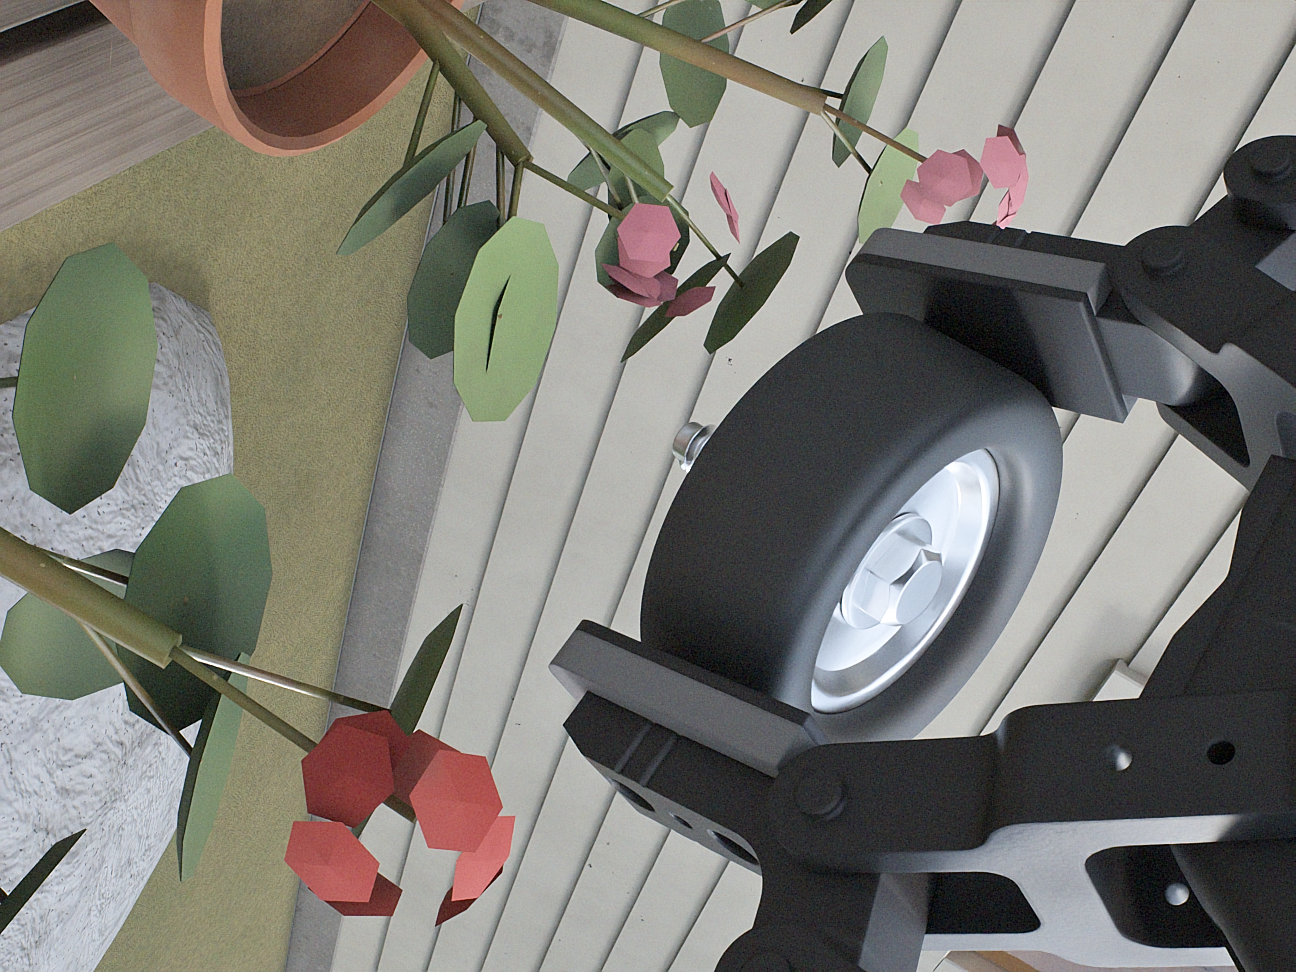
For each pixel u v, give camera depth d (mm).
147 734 1540
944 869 139
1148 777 127
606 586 2350
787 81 394
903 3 1669
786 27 1742
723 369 2036
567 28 1859
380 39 442
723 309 444
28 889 220
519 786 2710
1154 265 170
